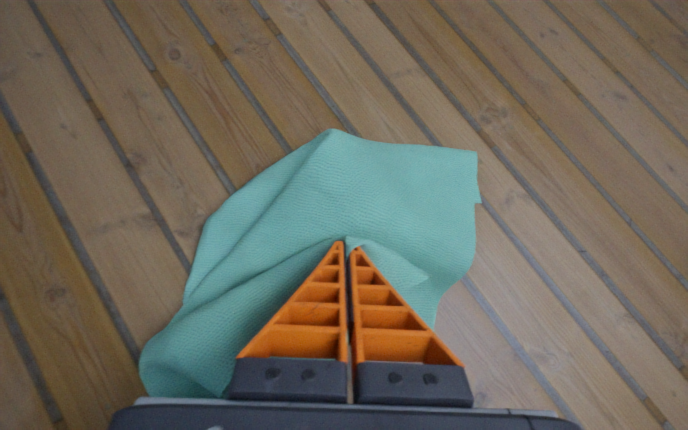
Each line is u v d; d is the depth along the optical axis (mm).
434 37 325
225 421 100
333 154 213
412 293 223
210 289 227
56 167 254
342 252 179
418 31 325
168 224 250
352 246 181
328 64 304
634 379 252
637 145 312
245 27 307
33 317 225
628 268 277
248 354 125
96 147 262
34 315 225
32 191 247
